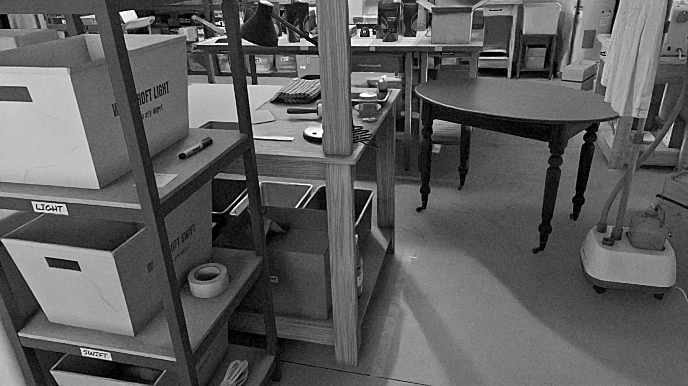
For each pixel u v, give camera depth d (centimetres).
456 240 282.7
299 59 640.9
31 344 139.9
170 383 148.8
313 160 162.8
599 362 197.1
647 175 352.0
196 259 160.5
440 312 227.0
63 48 142.6
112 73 96.8
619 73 203.0
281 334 207.1
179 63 141.7
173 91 140.9
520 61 612.2
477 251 271.7
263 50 364.8
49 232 142.3
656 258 220.4
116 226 166.1
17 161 119.1
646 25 177.2
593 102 257.1
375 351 206.3
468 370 195.4
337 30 145.9
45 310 140.7
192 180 123.4
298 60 641.9
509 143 419.8
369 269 231.4
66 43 143.6
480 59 624.9
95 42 149.9
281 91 222.2
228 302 147.6
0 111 112.5
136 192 115.2
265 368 182.3
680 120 352.6
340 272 181.5
